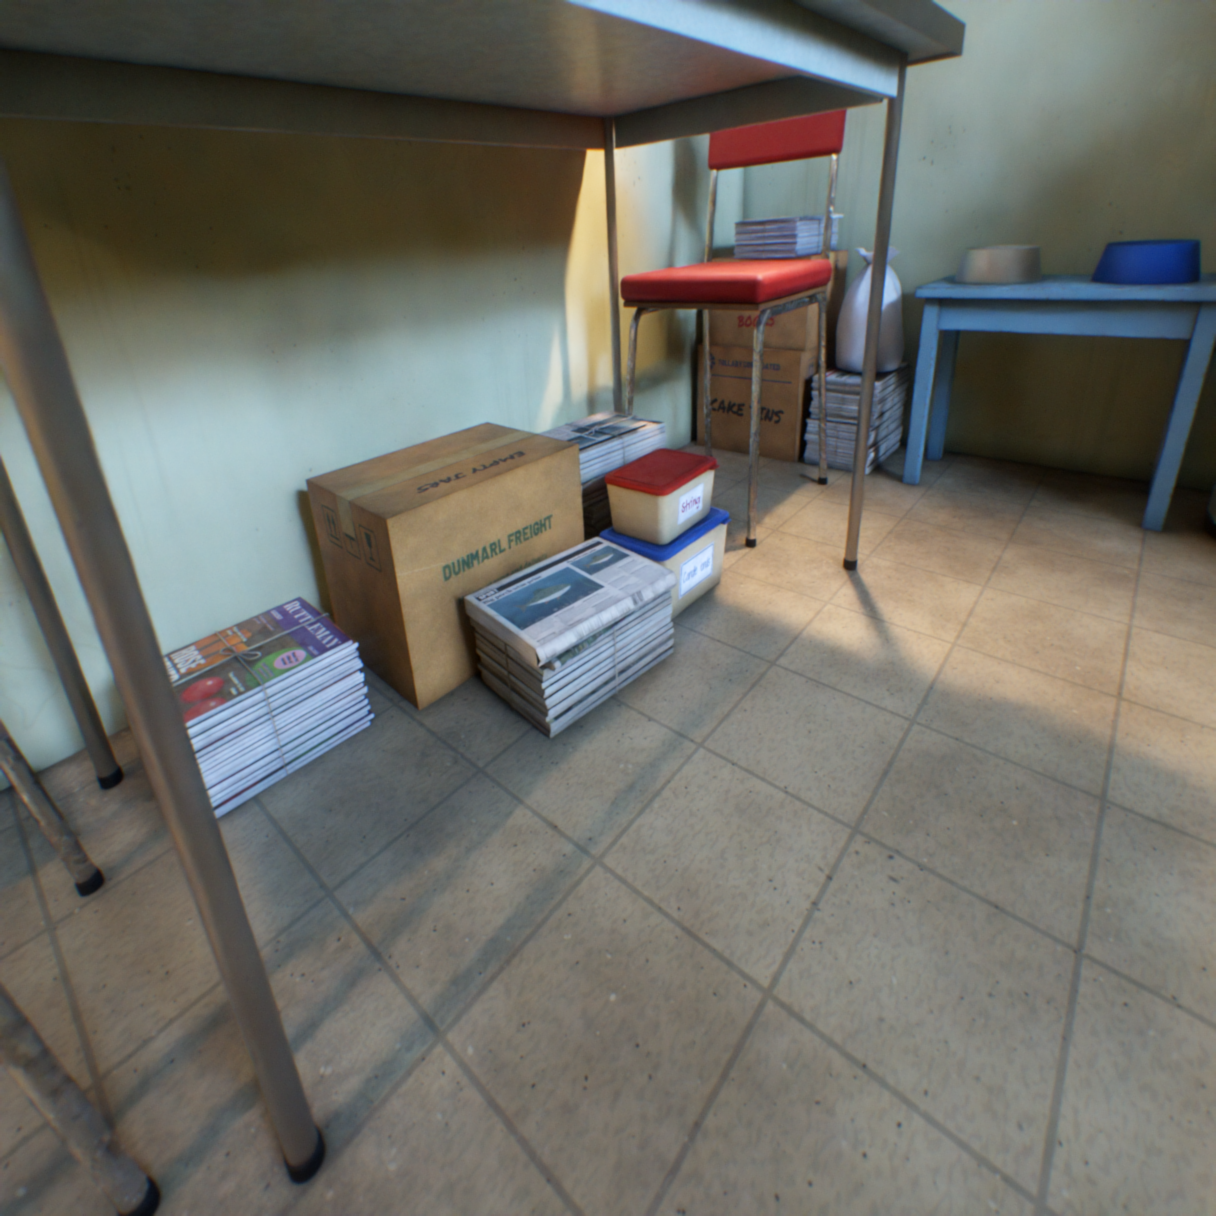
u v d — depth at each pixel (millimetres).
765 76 1102
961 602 1179
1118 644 1039
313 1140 505
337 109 964
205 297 990
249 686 850
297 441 1141
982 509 1529
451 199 1285
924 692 967
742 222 1808
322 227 1104
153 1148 532
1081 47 1472
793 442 1889
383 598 983
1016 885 686
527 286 1479
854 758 860
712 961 636
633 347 1538
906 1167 490
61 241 850
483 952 659
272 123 901
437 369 1335
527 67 927
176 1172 517
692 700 986
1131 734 865
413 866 756
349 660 939
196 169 950
